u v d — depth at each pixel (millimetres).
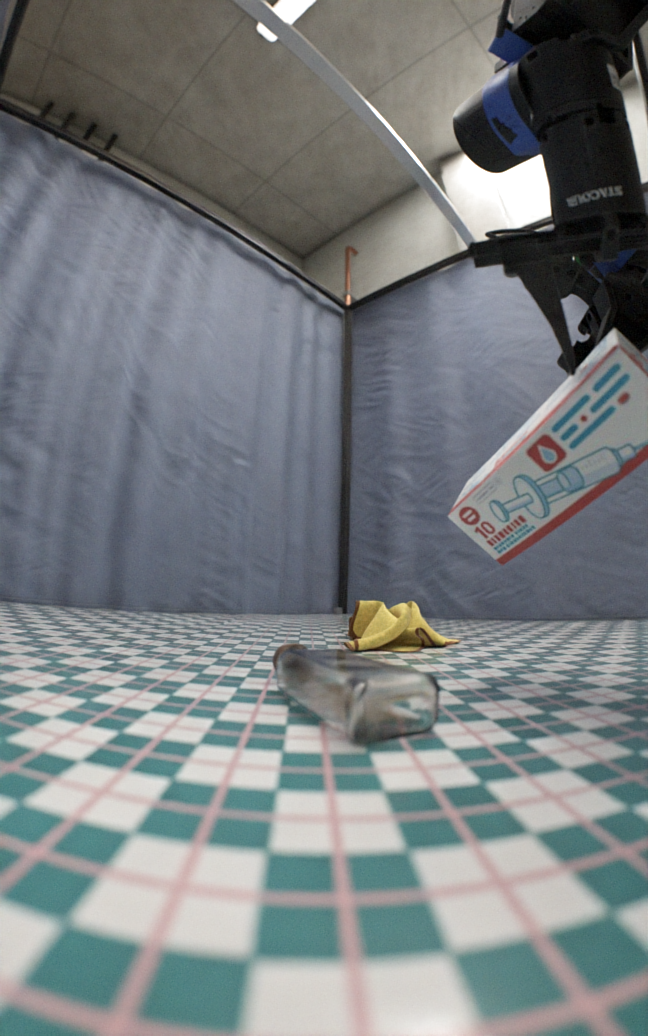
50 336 673
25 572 610
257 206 1888
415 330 1197
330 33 976
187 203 912
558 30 127
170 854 71
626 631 487
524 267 191
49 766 101
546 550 827
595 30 105
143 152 1484
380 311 1304
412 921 53
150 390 833
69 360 706
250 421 1037
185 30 934
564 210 174
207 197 1809
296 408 1185
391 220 1800
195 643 423
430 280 1177
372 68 1113
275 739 158
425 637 458
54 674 212
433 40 964
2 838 60
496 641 496
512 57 150
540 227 901
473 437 1021
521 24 129
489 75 1066
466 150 217
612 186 147
